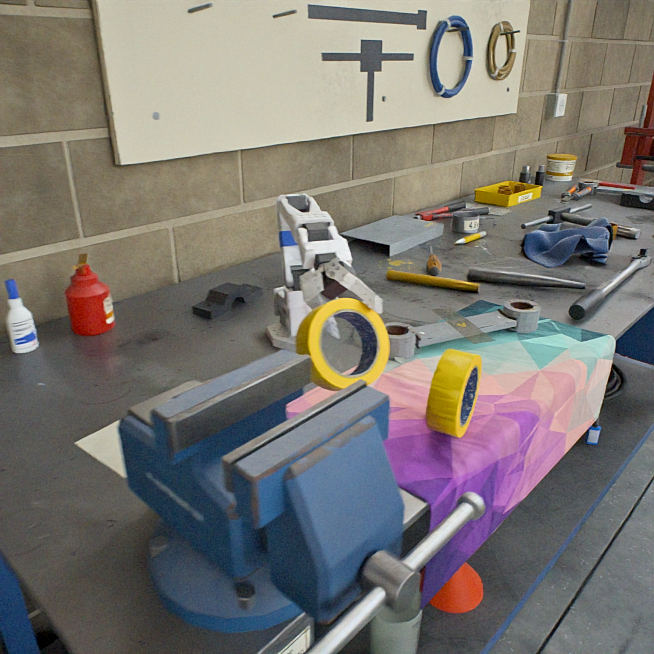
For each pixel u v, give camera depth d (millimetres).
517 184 2063
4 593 1090
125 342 1014
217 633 502
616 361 2427
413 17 1618
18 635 1138
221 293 1136
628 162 2435
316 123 1465
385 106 1639
